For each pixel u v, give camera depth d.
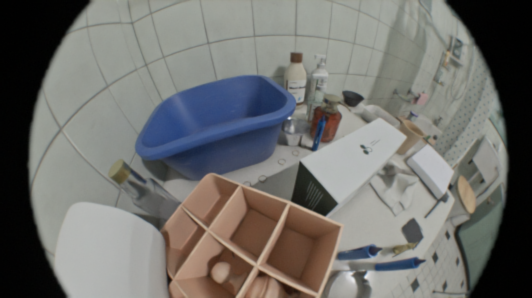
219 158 0.274
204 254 0.158
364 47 0.434
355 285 0.163
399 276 0.150
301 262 0.199
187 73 0.362
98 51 0.091
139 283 0.055
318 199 0.151
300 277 0.179
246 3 0.253
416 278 0.525
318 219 0.146
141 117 0.267
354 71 0.529
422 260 0.089
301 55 0.363
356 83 0.588
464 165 0.628
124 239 0.068
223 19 0.275
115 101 0.172
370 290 0.139
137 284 0.053
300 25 0.340
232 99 0.438
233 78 0.393
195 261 0.142
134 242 0.076
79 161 0.089
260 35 0.344
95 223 0.054
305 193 0.177
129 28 0.160
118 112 0.184
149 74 0.305
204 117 0.442
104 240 0.052
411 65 0.540
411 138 0.283
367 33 0.379
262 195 0.177
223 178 0.213
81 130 0.093
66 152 0.064
